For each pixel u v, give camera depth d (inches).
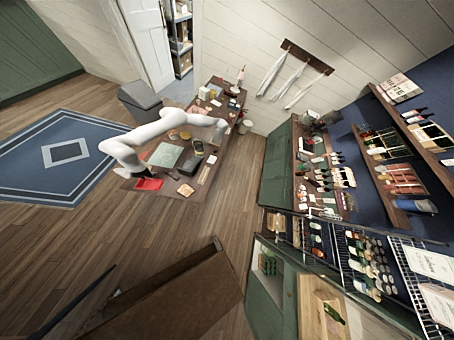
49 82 62.51
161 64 77.72
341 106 65.69
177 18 68.26
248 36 44.81
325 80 54.56
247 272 58.00
